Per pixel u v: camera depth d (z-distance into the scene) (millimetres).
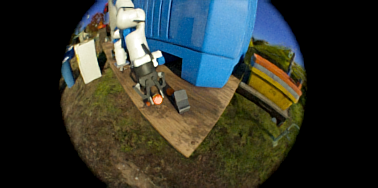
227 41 376
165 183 463
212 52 416
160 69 702
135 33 223
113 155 543
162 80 360
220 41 378
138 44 239
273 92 518
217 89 583
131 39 224
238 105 1311
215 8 274
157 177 500
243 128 978
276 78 451
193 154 716
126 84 511
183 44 467
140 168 531
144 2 484
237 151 727
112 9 260
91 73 1251
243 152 711
